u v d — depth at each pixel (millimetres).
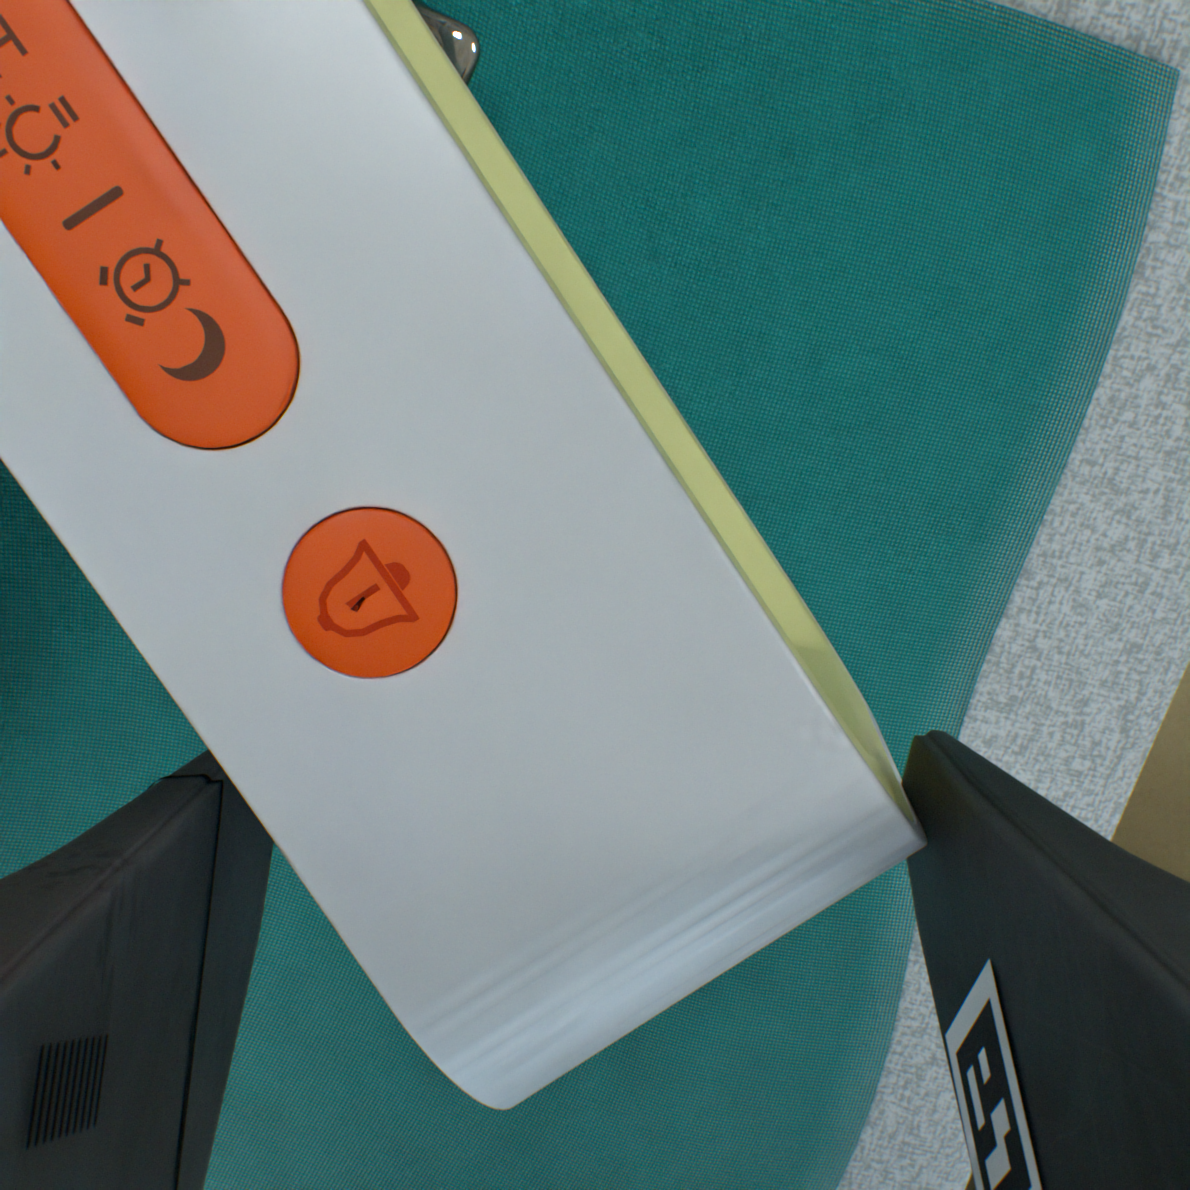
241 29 121
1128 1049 97
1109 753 290
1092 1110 104
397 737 127
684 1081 309
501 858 128
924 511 272
